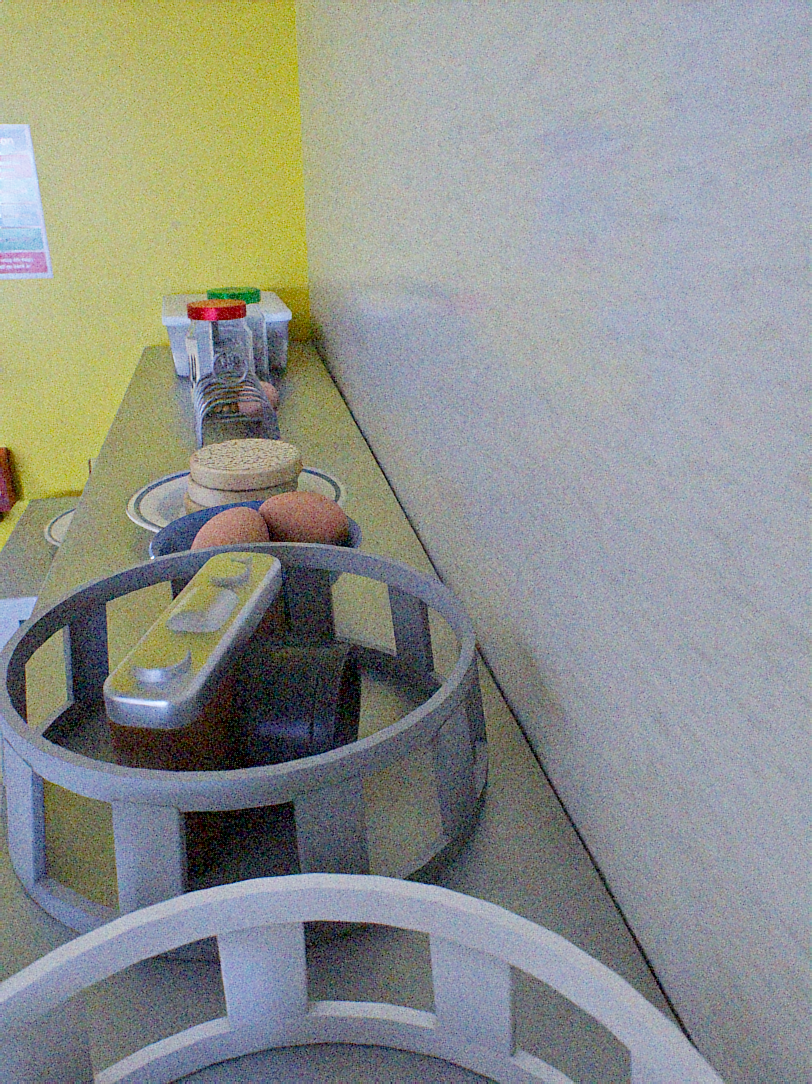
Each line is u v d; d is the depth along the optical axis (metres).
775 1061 0.228
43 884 0.316
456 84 0.452
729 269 0.219
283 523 0.513
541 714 0.398
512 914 0.229
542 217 0.345
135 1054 0.255
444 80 0.475
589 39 0.289
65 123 1.247
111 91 1.243
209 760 0.326
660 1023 0.199
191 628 0.347
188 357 0.951
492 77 0.393
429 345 0.565
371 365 0.814
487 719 0.431
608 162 0.283
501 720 0.430
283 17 1.250
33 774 0.304
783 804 0.215
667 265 0.250
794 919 0.215
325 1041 0.271
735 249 0.216
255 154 1.310
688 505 0.250
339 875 0.242
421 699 0.448
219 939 0.241
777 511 0.208
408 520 0.691
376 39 0.659
